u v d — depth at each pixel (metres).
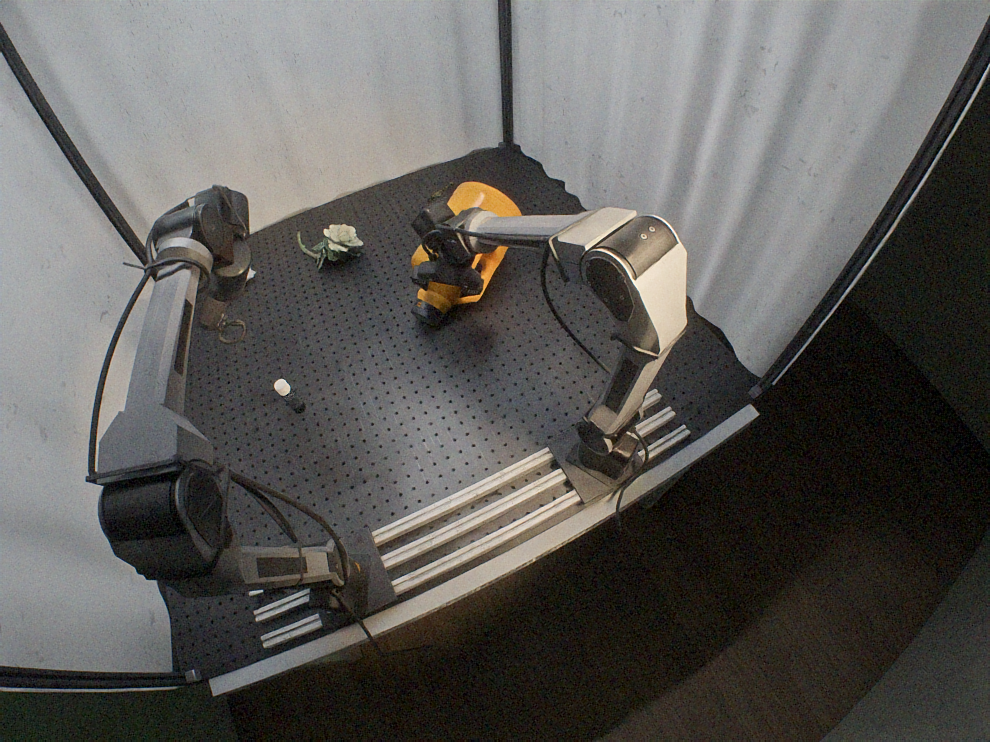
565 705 1.123
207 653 0.540
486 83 1.160
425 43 0.983
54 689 0.296
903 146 0.377
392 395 0.813
